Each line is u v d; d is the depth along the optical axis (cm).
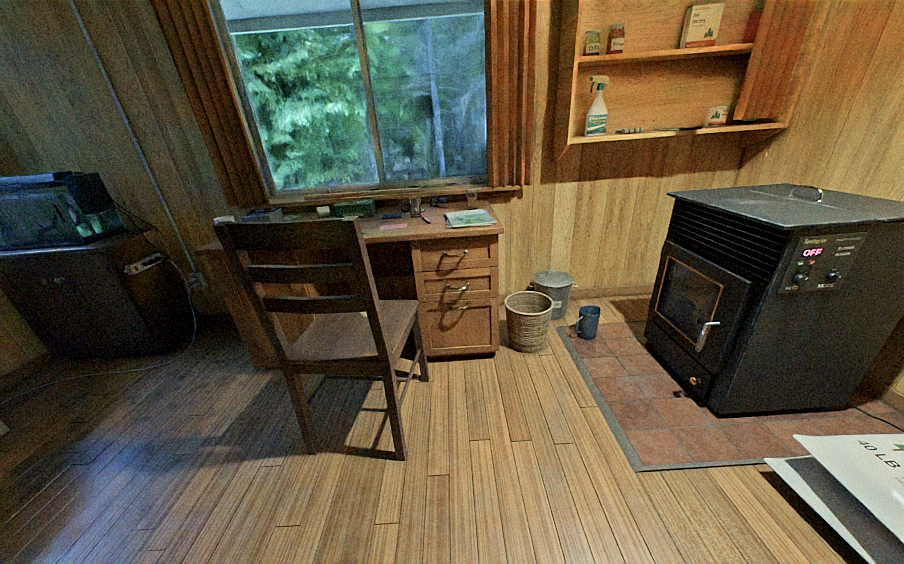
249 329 163.4
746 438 123.1
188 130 178.8
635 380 153.9
